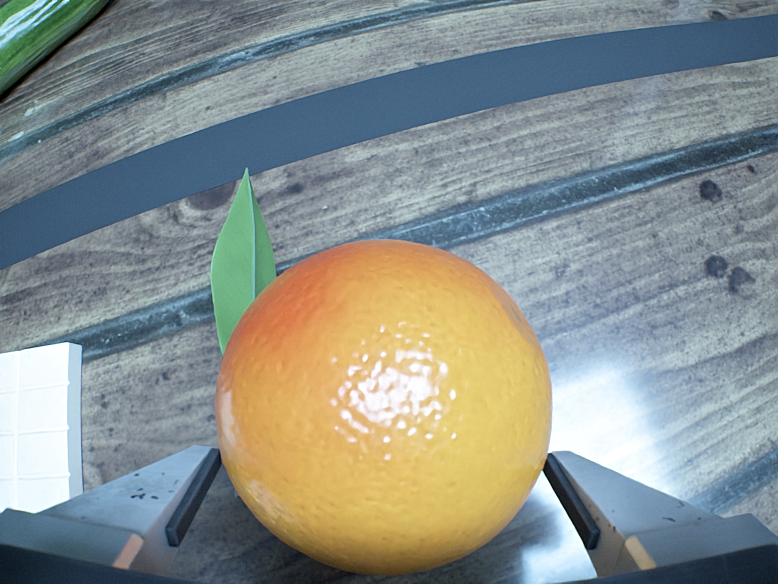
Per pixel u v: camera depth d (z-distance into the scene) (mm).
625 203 170
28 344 159
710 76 196
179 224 175
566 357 149
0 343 160
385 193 175
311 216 173
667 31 209
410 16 215
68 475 134
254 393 80
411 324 79
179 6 231
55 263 172
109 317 162
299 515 78
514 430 80
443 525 77
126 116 200
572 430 140
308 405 75
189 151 188
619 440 138
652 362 147
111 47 222
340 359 76
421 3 219
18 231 179
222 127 192
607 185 173
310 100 195
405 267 88
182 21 225
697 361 146
